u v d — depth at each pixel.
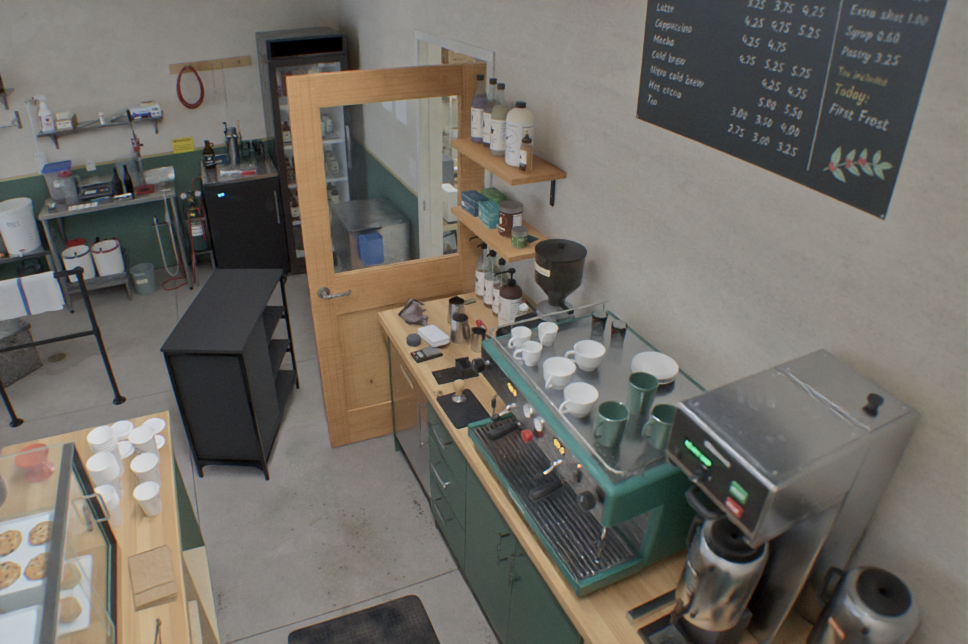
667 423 1.546
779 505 1.085
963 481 1.188
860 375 1.329
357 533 3.025
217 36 4.849
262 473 3.369
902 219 1.228
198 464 3.275
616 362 1.940
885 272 1.289
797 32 1.366
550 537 1.779
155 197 4.697
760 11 1.448
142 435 2.150
